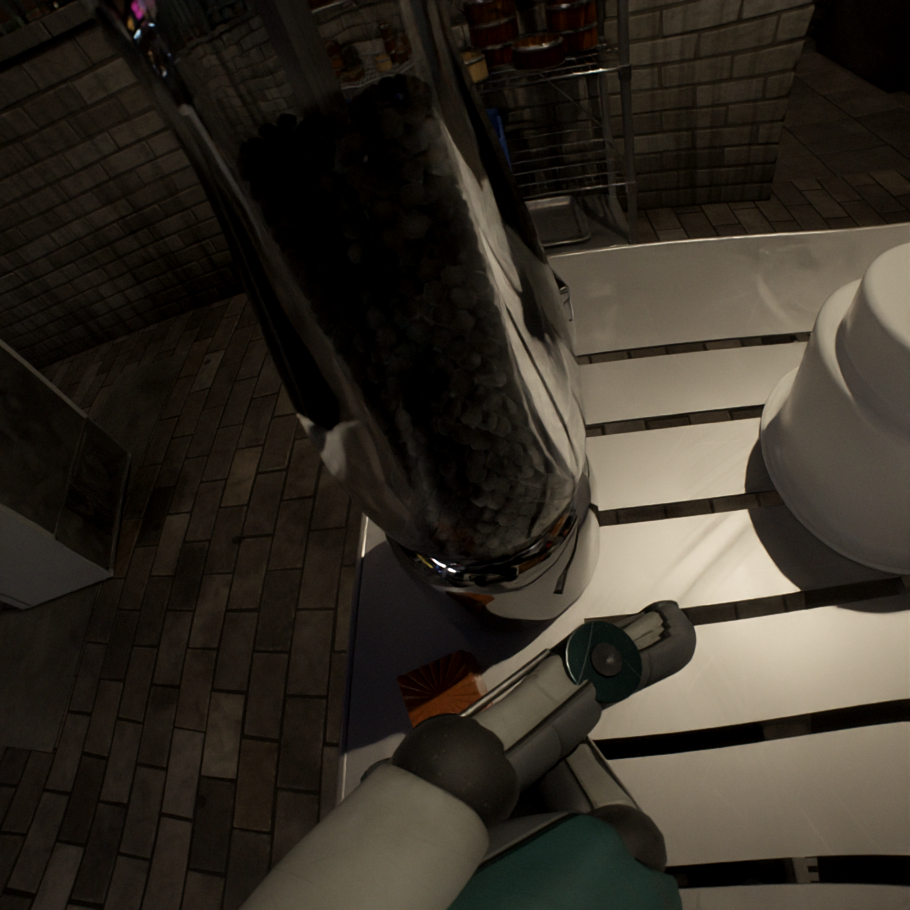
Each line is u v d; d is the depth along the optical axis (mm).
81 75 1242
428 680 166
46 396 1268
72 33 1162
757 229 1519
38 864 963
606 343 242
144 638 1237
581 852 64
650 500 195
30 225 1635
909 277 125
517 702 88
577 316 256
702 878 711
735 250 259
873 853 116
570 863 62
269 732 1032
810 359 154
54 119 1333
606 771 95
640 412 217
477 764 75
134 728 1100
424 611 193
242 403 1628
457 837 65
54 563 1239
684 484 194
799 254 247
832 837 121
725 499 1069
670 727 151
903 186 1492
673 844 131
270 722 1044
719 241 266
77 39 1170
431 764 74
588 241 1459
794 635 154
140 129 1381
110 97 1294
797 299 230
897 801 121
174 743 1057
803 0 1095
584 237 1435
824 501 165
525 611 163
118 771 1046
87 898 901
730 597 168
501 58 1115
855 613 151
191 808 967
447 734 79
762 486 185
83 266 1821
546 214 1588
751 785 134
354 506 1294
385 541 213
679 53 1215
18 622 1386
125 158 1457
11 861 980
